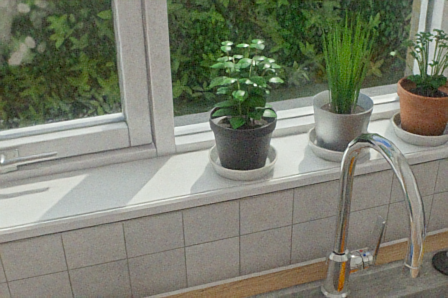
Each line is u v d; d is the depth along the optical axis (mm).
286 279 1129
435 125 1132
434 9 1198
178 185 1045
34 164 1085
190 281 1101
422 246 794
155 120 1099
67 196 1021
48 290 1017
